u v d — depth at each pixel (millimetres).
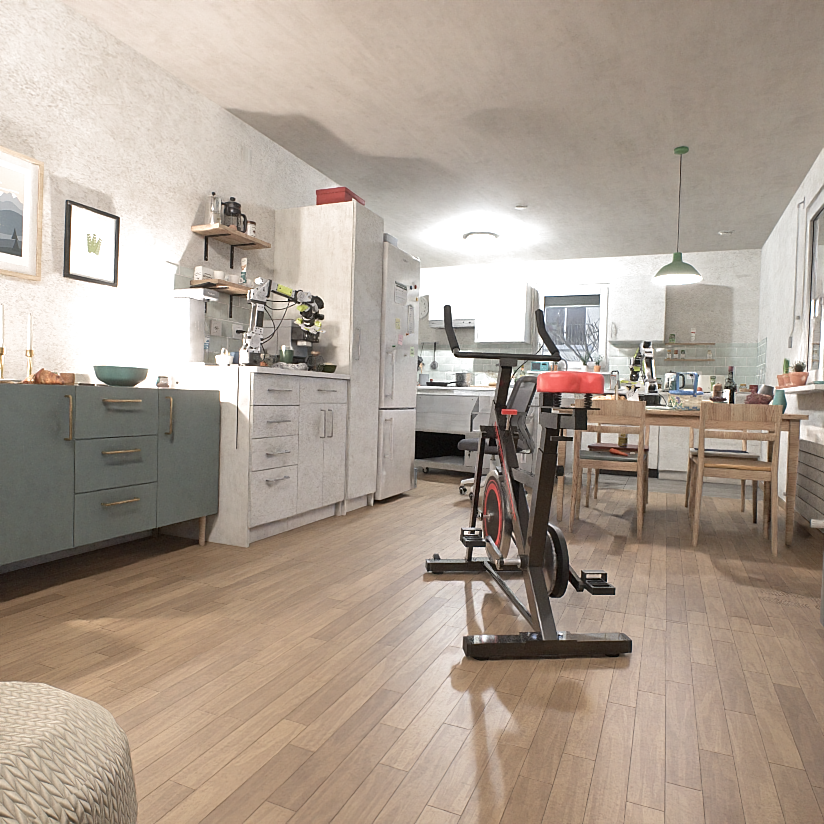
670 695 1569
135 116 2912
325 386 3517
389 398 4218
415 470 5022
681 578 2633
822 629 2064
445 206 5171
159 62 3001
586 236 5971
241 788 1149
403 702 1496
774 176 4239
